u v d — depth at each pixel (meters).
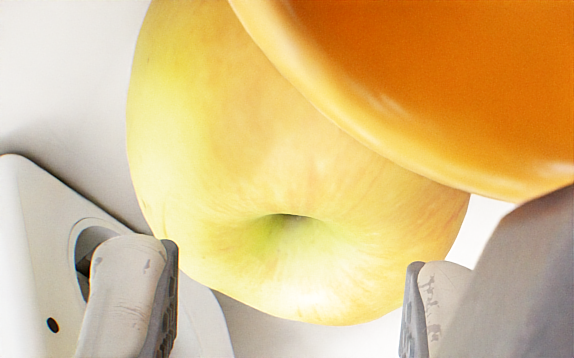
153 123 0.280
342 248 0.292
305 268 0.297
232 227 0.286
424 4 0.195
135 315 0.236
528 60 0.201
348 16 0.177
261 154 0.269
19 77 0.324
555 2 0.209
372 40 0.180
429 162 0.181
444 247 0.297
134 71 0.291
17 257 0.313
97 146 0.343
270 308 0.304
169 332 0.252
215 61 0.270
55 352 0.305
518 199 0.191
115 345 0.230
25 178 0.329
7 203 0.320
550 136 0.195
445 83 0.188
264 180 0.272
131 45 0.328
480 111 0.190
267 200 0.275
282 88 0.267
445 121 0.184
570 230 0.099
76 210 0.341
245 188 0.274
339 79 0.170
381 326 0.417
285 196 0.274
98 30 0.323
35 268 0.315
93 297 0.240
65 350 0.309
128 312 0.236
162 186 0.284
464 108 0.188
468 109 0.189
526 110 0.196
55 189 0.338
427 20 0.193
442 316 0.246
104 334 0.232
